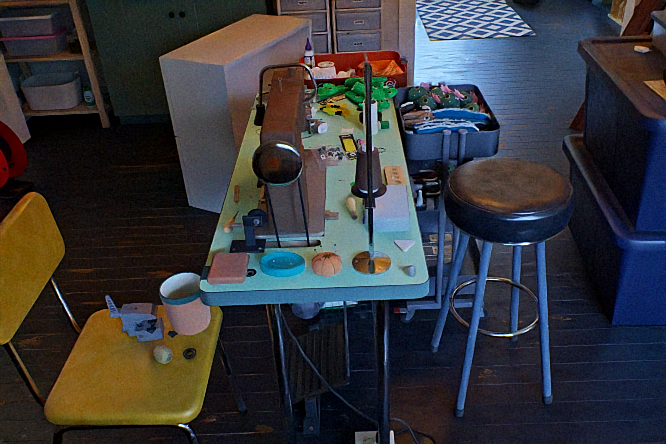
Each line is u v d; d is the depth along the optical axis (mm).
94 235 2967
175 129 2928
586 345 2211
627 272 2123
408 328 2325
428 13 6055
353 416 1992
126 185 3375
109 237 2948
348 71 2512
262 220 1476
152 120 4074
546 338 1883
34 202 1534
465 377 1904
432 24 5726
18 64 4193
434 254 2712
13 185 3435
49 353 2300
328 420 1983
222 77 2646
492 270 2598
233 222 1582
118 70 3833
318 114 2181
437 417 1974
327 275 1376
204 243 2866
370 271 1394
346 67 2701
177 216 3079
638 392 2022
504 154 3481
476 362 2165
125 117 4062
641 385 2046
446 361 2175
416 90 2247
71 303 2541
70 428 1487
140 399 1487
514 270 2017
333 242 1509
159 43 3745
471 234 1669
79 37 3743
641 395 2011
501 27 5543
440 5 6292
